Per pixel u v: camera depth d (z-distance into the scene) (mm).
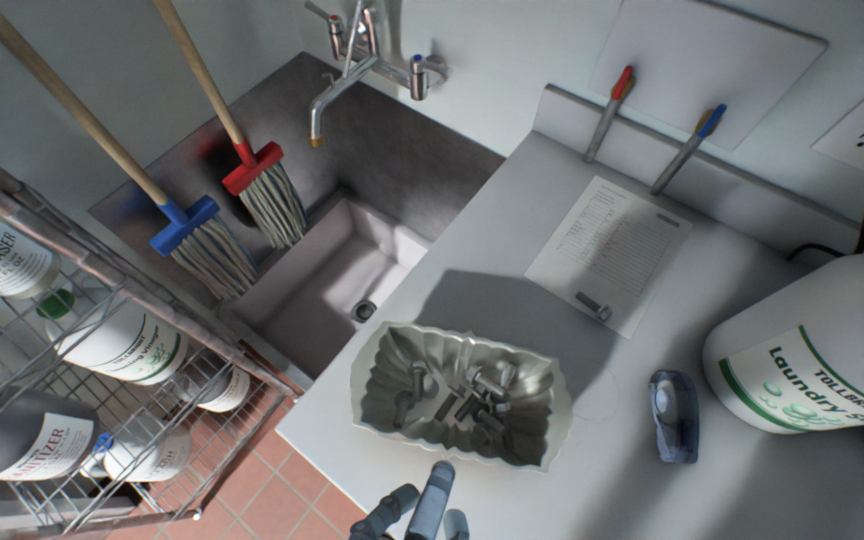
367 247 1663
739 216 640
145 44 762
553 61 662
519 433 513
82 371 1044
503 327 593
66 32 662
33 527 748
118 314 764
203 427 1403
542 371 520
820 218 569
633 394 548
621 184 705
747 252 642
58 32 654
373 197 1436
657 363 566
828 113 495
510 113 795
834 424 440
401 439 457
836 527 478
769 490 495
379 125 1088
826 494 493
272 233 1206
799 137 532
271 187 1078
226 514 1286
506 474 507
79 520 818
